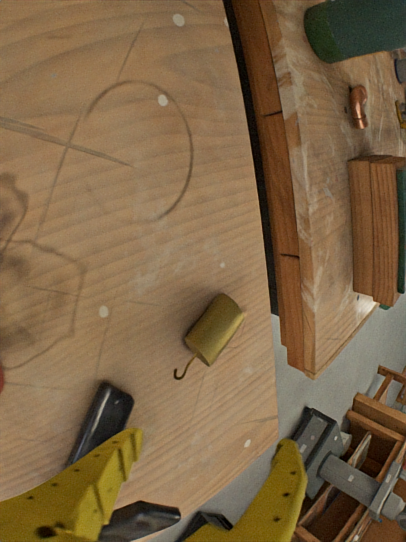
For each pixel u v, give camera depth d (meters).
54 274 0.167
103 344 0.191
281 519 0.060
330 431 1.788
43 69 0.139
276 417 0.317
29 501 0.058
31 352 0.164
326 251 0.358
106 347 0.193
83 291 0.179
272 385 0.301
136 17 0.164
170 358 0.223
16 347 0.157
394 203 0.317
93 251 0.179
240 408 0.278
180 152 0.202
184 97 0.197
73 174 0.164
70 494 0.066
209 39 0.199
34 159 0.149
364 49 0.248
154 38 0.175
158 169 0.195
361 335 2.473
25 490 0.165
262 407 0.298
